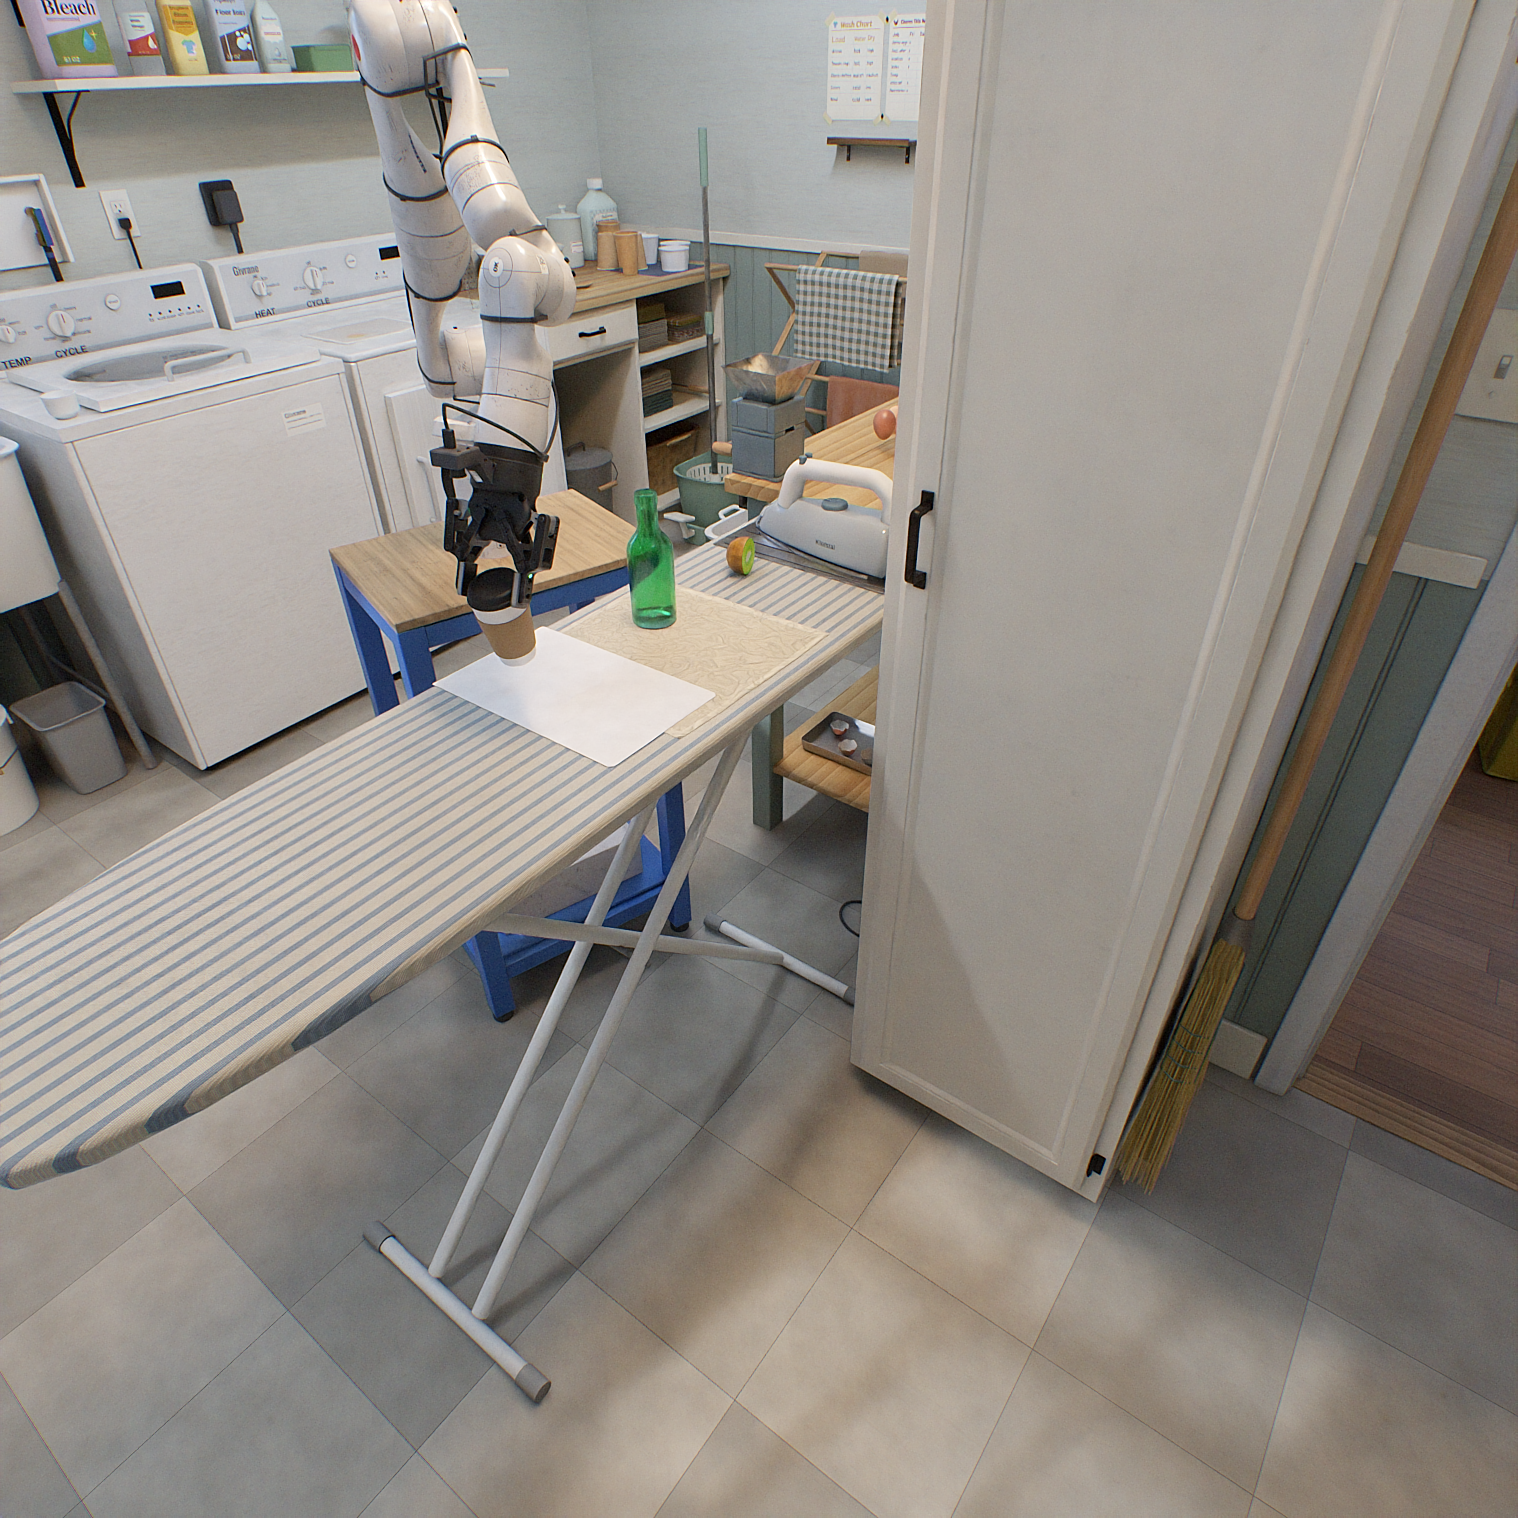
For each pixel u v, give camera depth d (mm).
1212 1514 1202
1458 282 1039
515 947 1814
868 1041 1632
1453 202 703
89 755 2428
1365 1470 1236
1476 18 649
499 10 3185
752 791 2278
